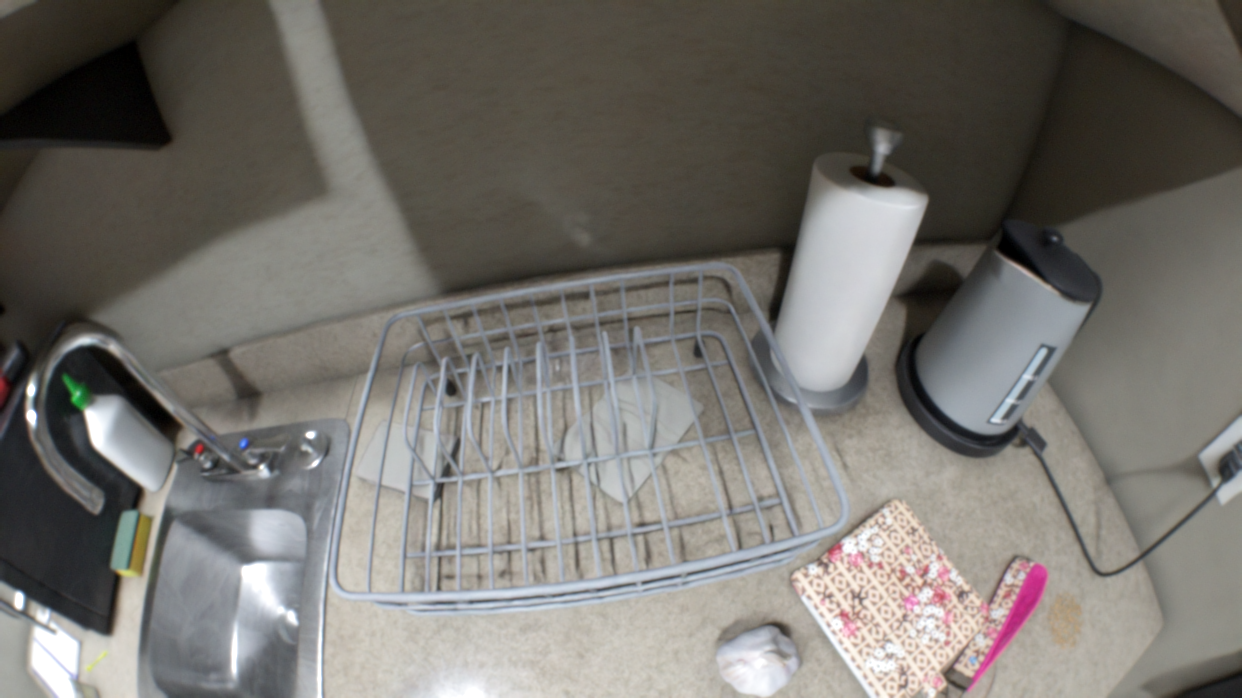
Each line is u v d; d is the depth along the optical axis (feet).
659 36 0.931
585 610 1.040
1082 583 0.873
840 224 0.972
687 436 1.388
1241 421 0.431
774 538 1.153
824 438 1.359
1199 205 0.521
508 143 1.099
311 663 0.848
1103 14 0.436
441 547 1.148
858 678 0.841
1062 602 0.856
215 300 1.166
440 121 0.996
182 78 0.558
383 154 1.018
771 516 1.198
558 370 1.583
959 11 0.838
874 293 1.082
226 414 1.468
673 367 1.576
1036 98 1.064
